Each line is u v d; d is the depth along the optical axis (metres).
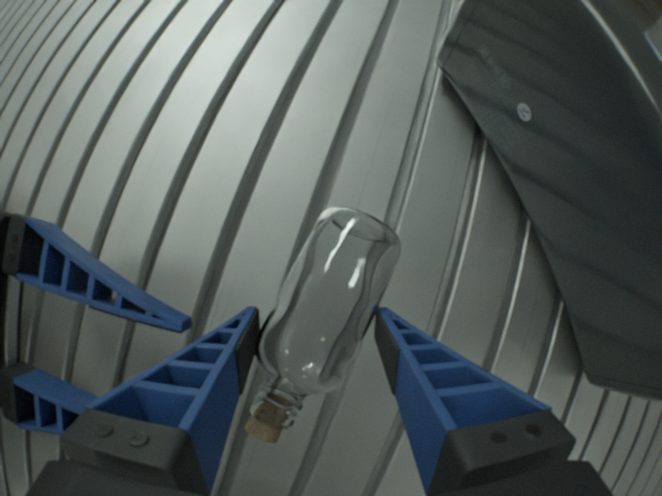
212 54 0.218
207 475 0.062
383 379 0.189
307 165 0.207
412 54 0.224
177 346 0.187
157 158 0.204
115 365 0.183
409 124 0.214
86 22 0.224
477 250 0.203
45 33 0.223
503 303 0.211
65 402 0.101
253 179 0.216
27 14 0.230
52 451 0.165
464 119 0.217
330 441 0.182
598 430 0.186
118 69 0.215
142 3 0.228
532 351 0.195
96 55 0.217
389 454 0.189
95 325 0.185
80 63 0.215
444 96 0.220
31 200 0.197
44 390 0.101
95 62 0.216
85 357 0.181
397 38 0.226
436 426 0.064
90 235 0.194
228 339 0.112
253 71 0.216
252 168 0.215
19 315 0.118
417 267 0.200
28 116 0.206
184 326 0.118
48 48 0.219
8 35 0.228
